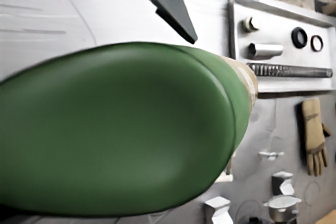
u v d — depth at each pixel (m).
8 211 0.087
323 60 0.791
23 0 0.355
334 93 0.832
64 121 0.083
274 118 0.630
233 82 0.111
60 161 0.084
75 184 0.085
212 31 0.519
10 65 0.343
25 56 0.348
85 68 0.083
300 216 0.679
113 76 0.084
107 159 0.087
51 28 0.360
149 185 0.089
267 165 0.606
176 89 0.089
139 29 0.418
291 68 0.673
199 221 0.474
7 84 0.081
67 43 0.364
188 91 0.089
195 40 0.117
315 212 0.726
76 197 0.085
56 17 0.363
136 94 0.087
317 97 0.764
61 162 0.084
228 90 0.096
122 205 0.088
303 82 0.714
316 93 0.761
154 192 0.089
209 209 0.470
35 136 0.082
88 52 0.083
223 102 0.092
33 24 0.354
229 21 0.543
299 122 0.697
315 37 0.767
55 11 0.364
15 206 0.084
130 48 0.084
